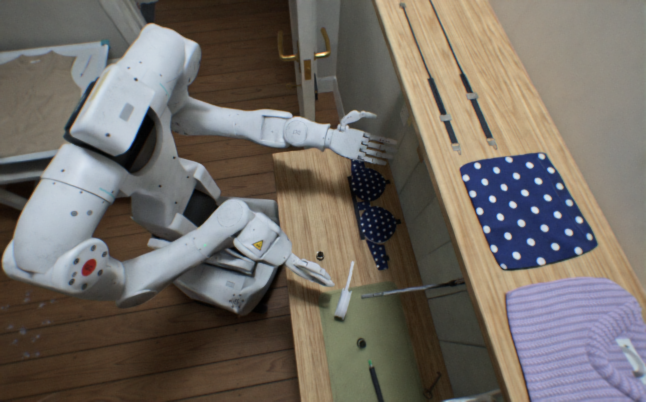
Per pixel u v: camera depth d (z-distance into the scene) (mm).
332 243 1029
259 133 823
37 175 1426
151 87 558
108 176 501
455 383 843
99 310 1655
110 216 1859
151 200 734
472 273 344
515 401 298
